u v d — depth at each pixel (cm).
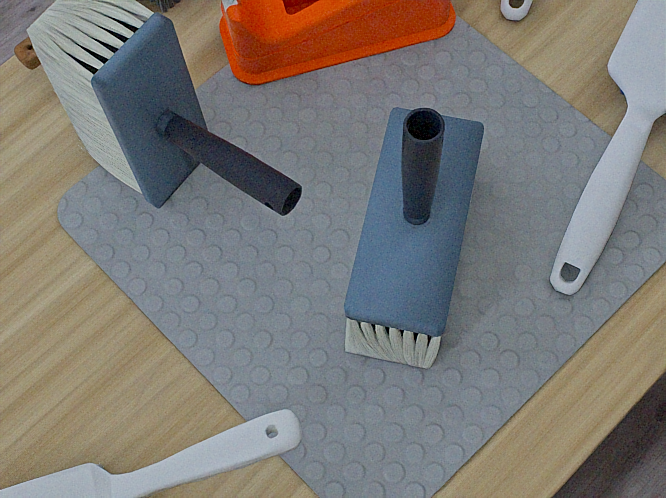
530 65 90.8
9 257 84.6
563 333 80.2
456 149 78.4
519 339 80.1
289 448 69.8
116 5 74.1
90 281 83.5
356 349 78.9
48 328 82.0
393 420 77.8
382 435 77.3
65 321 82.2
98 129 79.0
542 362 79.3
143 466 77.2
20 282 83.7
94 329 81.8
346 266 83.1
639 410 164.6
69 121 89.8
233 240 84.3
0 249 85.0
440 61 90.9
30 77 91.9
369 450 76.9
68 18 73.2
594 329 80.3
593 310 80.9
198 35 93.2
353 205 85.3
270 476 76.6
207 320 81.5
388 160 78.2
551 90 89.3
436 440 77.0
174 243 84.4
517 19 92.1
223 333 81.1
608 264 82.5
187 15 94.1
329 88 90.1
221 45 92.7
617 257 82.7
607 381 78.8
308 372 79.5
